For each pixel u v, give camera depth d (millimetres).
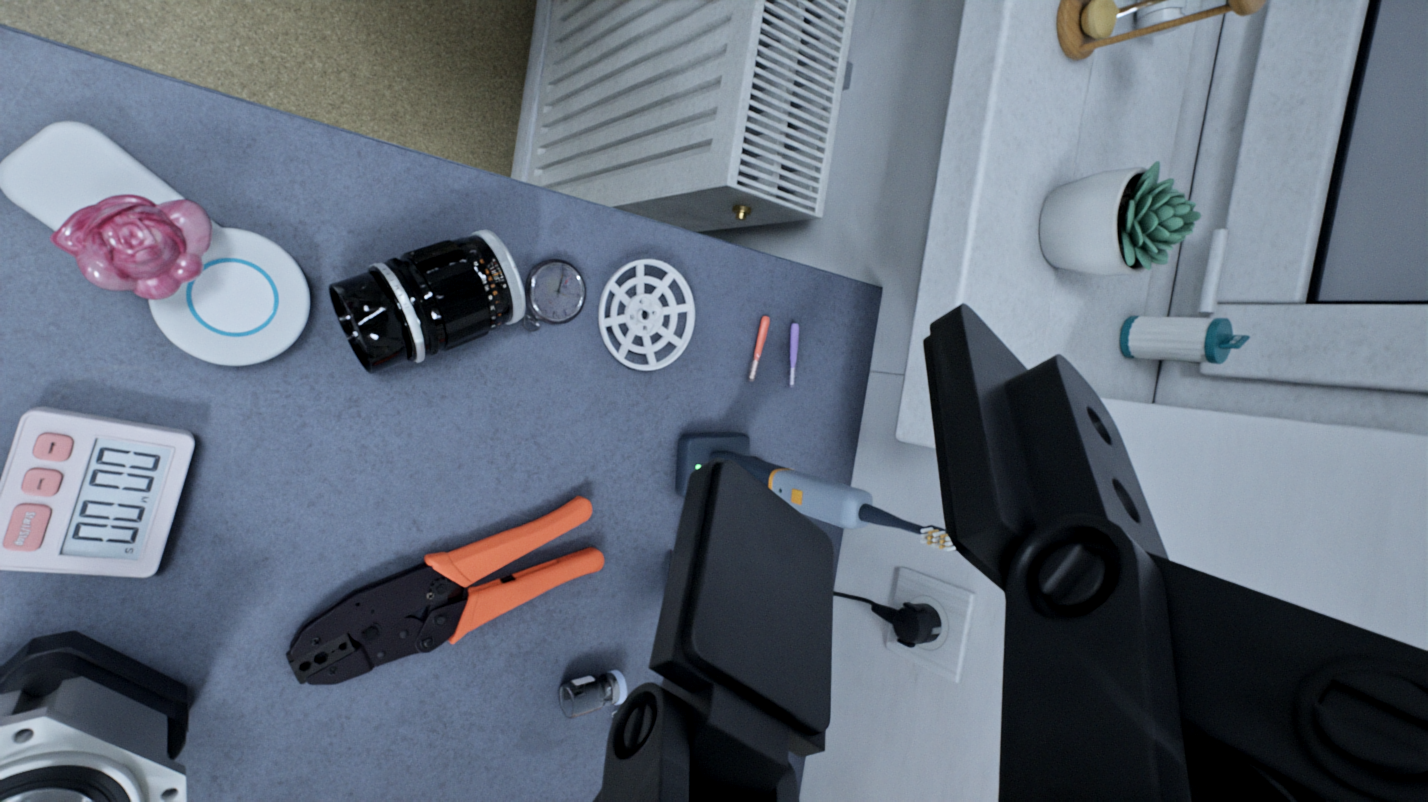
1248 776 62
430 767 556
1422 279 620
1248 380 704
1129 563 62
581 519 588
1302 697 52
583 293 574
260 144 448
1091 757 55
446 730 560
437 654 549
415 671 541
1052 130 605
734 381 684
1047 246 605
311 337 476
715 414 675
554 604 601
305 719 501
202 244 390
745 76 737
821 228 876
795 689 111
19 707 367
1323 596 471
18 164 373
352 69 1135
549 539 573
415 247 507
